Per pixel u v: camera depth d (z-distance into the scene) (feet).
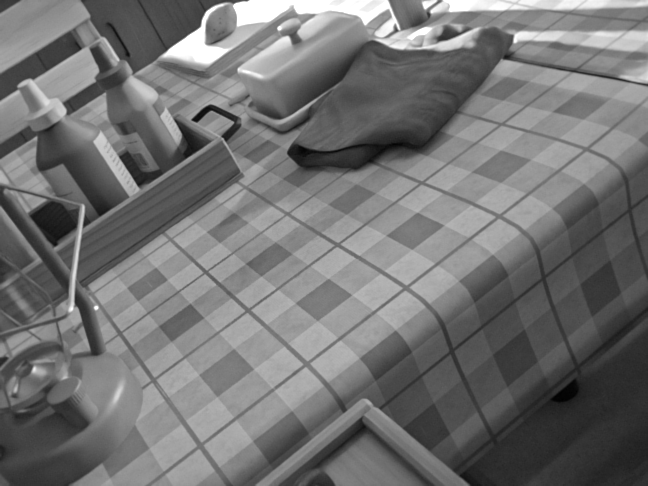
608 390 4.443
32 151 4.166
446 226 2.249
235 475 1.922
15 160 4.165
